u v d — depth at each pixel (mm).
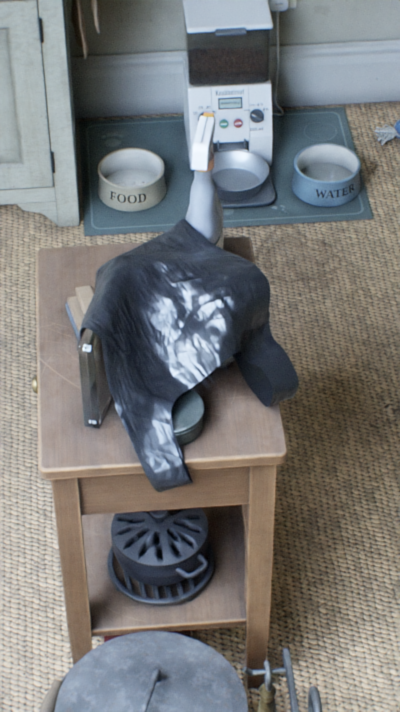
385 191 3680
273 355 2301
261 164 3682
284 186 3690
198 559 2526
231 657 2730
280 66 3849
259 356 2298
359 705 2657
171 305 2267
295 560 2884
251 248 2570
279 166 3747
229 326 2241
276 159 3767
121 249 2570
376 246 3534
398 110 3917
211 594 2581
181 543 2510
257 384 2325
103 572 2616
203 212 2412
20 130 3400
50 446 2252
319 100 3928
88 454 2240
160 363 2257
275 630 2771
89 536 2672
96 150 3800
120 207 3621
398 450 3081
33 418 3153
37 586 2846
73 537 2353
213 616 2548
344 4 3763
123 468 2229
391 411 3159
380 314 3369
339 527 2940
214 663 2385
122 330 2224
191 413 2248
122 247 2574
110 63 3809
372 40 3839
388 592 2829
